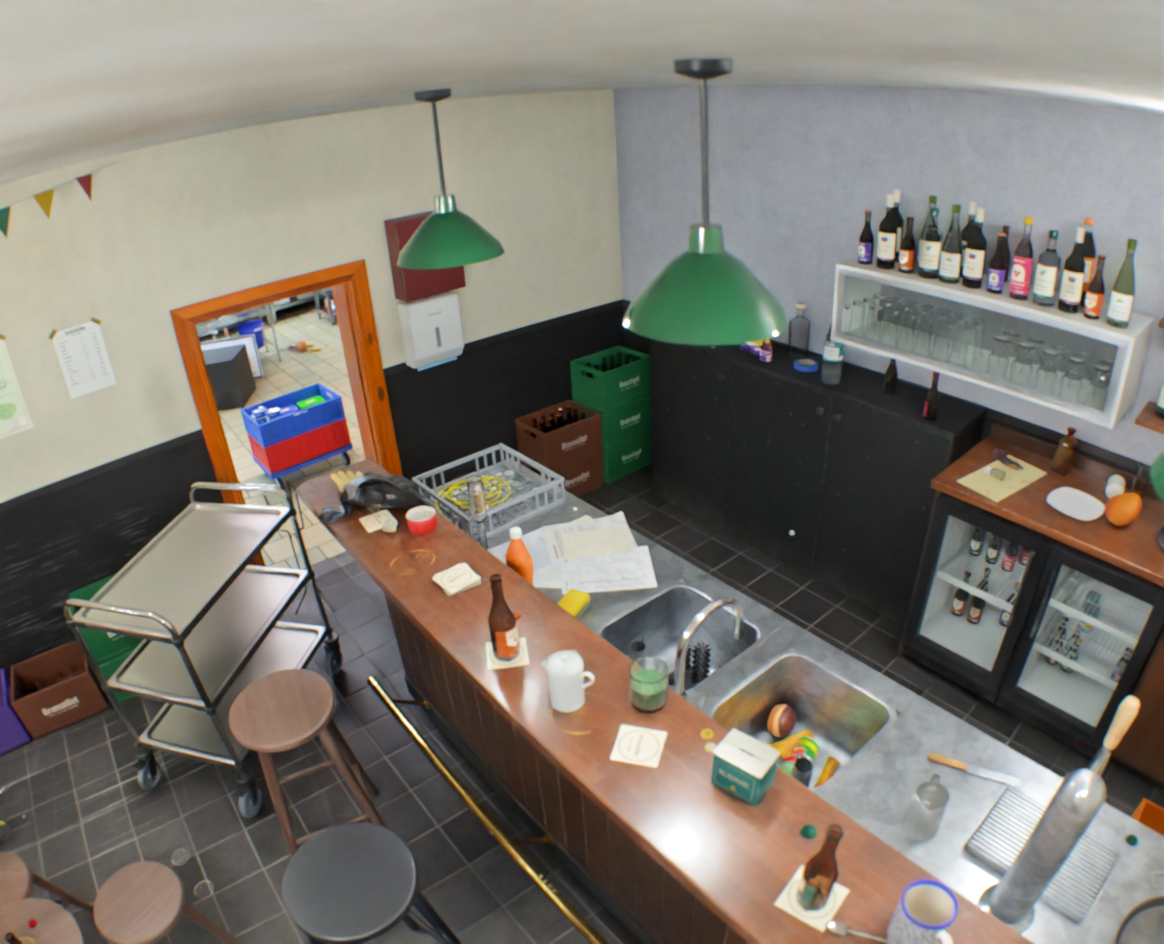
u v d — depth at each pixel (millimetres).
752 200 3426
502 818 2458
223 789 2579
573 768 1346
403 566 1977
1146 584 1984
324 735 1991
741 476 3706
